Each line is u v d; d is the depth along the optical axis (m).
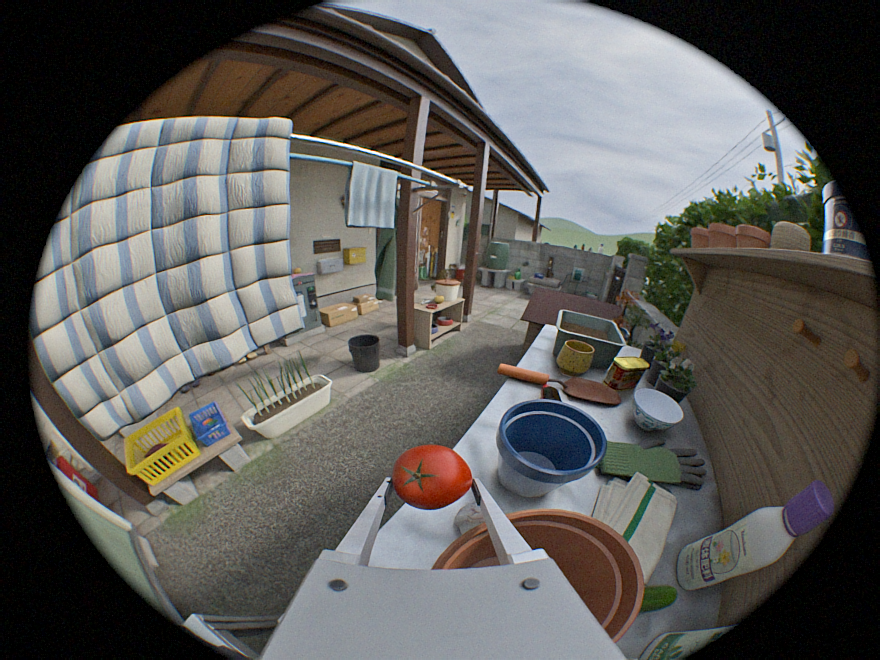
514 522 0.152
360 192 0.897
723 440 0.268
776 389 0.171
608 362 0.589
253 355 1.769
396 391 1.611
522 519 0.149
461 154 2.467
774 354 0.191
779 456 0.115
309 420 1.254
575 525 0.141
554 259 4.684
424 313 2.034
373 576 0.052
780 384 0.164
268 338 0.624
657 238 1.374
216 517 0.530
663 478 0.254
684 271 1.000
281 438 1.085
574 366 0.535
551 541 0.154
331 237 2.411
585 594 0.097
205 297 0.403
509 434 0.304
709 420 0.343
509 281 4.959
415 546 0.199
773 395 0.175
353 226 1.019
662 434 0.368
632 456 0.304
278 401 1.186
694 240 0.430
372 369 1.793
